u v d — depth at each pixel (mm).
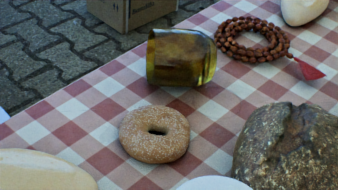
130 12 2078
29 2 2280
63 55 1990
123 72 737
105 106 680
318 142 524
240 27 824
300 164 512
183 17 2248
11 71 1901
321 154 519
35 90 1828
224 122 670
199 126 662
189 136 628
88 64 1957
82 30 2127
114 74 732
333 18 888
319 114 563
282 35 814
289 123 555
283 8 860
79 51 2018
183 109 685
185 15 2262
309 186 505
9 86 1832
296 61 783
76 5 2275
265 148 534
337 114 695
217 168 609
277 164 521
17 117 654
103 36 2102
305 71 736
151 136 605
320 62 785
